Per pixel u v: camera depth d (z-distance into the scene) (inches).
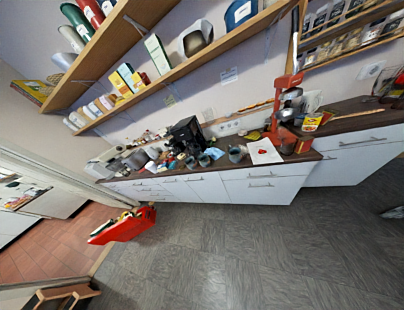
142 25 22.01
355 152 23.93
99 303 36.72
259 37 22.43
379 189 33.33
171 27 23.39
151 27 23.58
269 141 24.34
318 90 24.82
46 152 39.45
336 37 20.66
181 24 22.84
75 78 28.70
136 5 17.68
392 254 23.95
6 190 85.27
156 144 46.70
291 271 27.20
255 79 27.84
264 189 29.57
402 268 22.30
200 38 19.04
